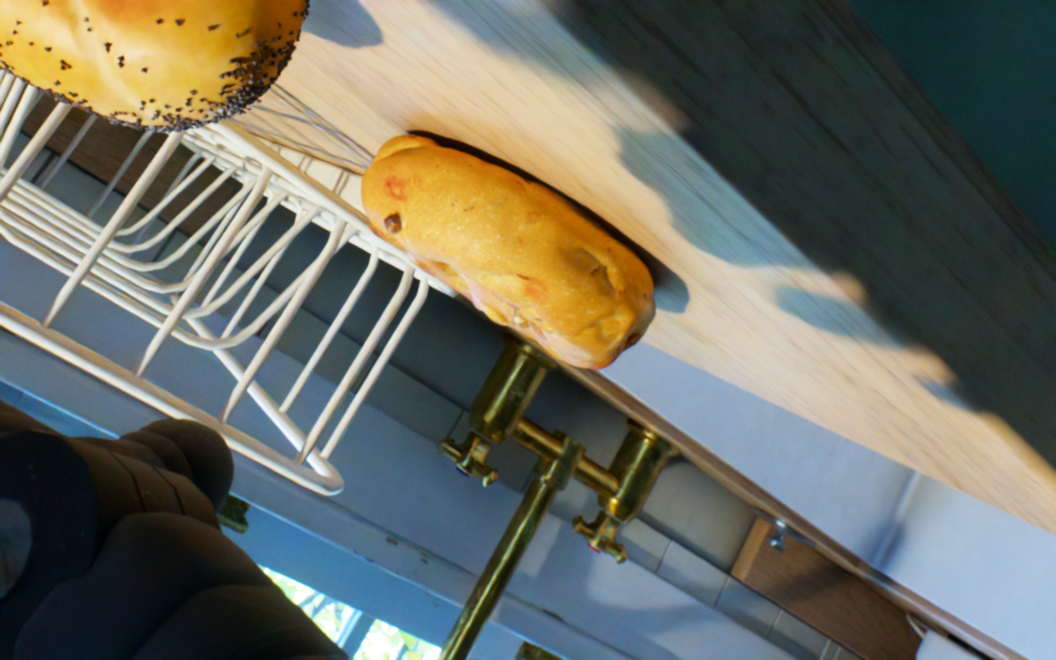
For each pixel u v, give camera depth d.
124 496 0.070
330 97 0.289
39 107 0.681
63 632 0.062
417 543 0.866
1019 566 0.867
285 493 0.780
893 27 0.187
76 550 0.065
